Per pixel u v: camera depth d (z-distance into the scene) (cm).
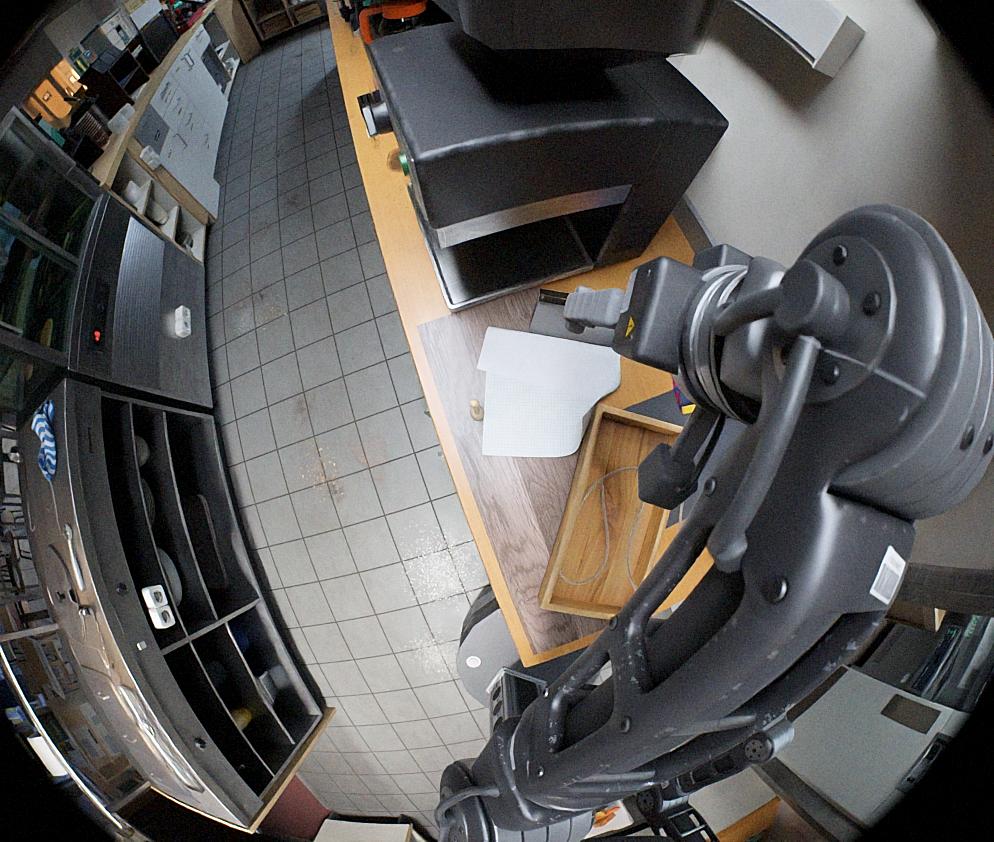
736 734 6.4
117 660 40.7
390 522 137.2
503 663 102.9
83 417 60.7
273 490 139.4
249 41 191.8
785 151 31.4
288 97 187.8
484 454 54.9
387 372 148.0
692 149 31.3
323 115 180.3
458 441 55.4
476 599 131.3
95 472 60.8
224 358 150.5
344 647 126.6
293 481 140.1
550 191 34.6
